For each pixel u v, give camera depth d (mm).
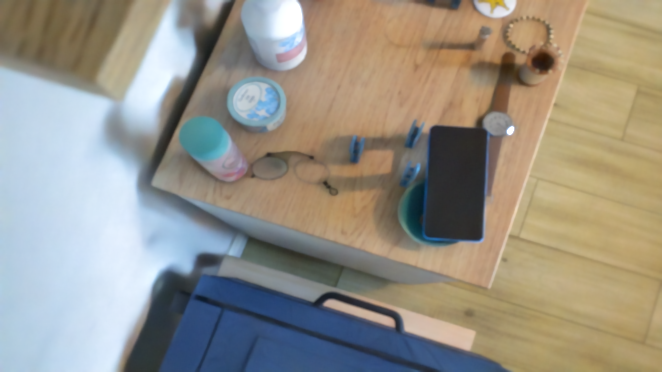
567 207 1714
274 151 821
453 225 767
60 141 599
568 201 1717
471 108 833
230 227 1502
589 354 1634
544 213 1711
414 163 818
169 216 1012
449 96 836
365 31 856
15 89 502
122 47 192
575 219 1707
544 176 1732
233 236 1571
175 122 878
